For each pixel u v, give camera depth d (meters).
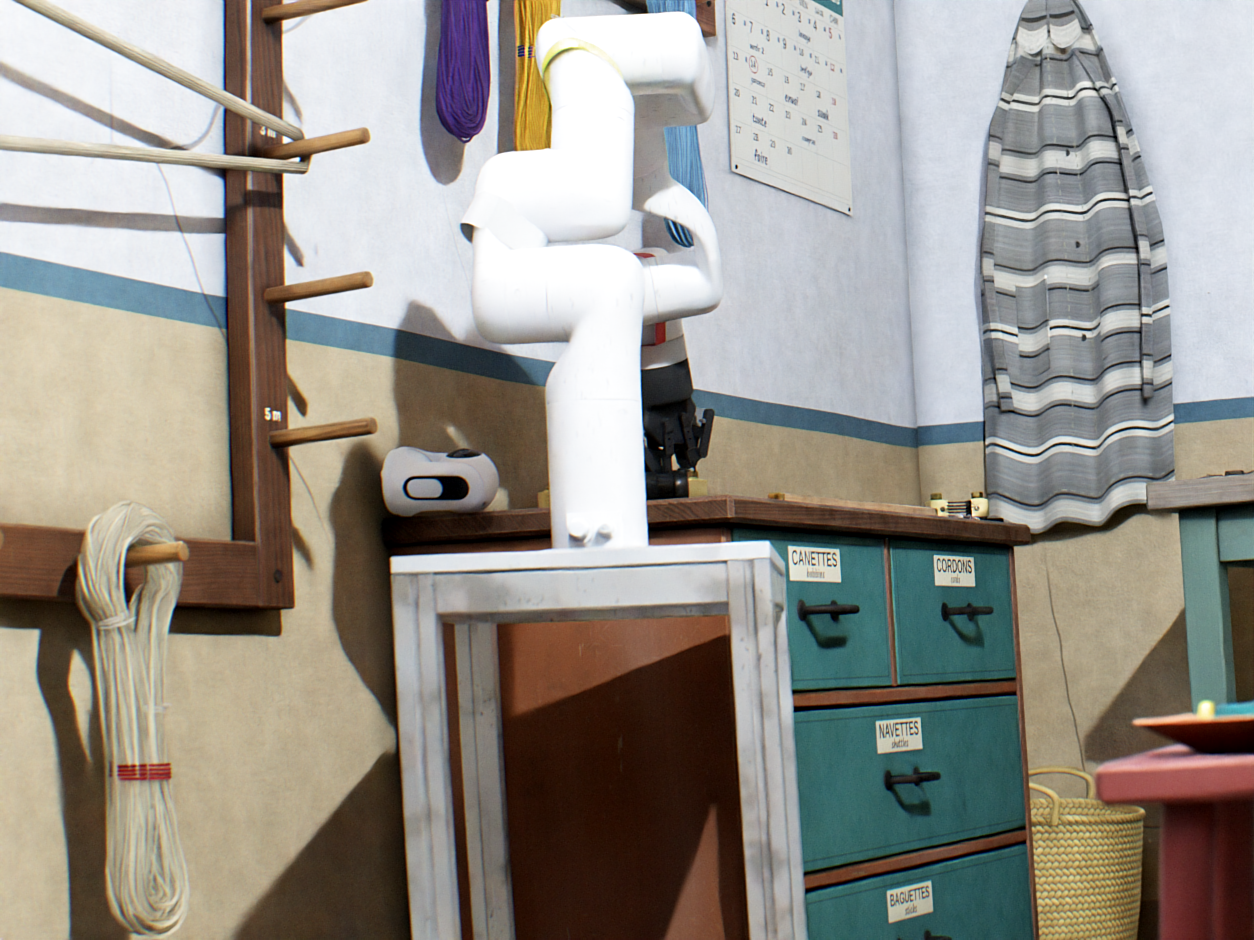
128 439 2.717
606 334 2.728
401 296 3.275
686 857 2.985
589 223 2.793
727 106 4.261
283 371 2.946
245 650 2.860
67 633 2.569
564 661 3.067
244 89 2.952
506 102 3.586
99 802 2.572
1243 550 3.997
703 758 2.999
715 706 3.005
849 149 4.707
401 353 3.259
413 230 3.321
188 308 2.853
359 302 3.183
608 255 2.756
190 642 2.766
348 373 3.140
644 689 3.033
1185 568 4.009
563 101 2.838
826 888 3.176
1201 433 4.710
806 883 3.114
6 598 2.472
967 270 4.882
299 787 2.916
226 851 2.764
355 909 2.980
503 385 3.486
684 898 2.978
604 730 3.039
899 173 4.932
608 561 2.521
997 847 3.851
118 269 2.741
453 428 3.352
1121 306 4.726
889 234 4.848
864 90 4.818
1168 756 1.710
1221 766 1.632
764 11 4.430
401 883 3.081
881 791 3.362
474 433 3.399
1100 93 4.798
